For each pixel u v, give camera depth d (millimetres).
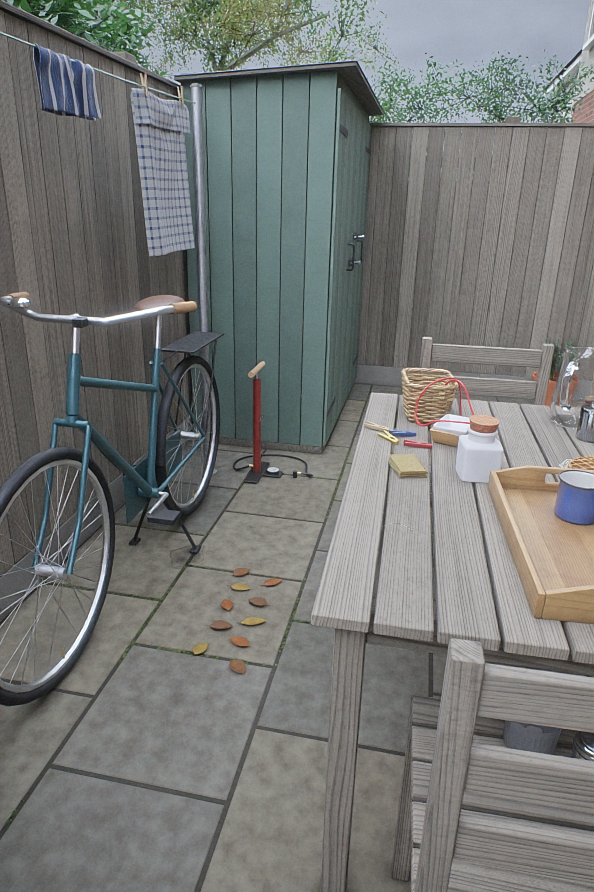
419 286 4472
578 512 1176
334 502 2888
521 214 4174
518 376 4551
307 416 3373
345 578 1013
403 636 907
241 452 3440
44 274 2076
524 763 663
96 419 2508
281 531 2620
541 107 4313
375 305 4584
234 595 2187
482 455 1352
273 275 3141
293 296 3158
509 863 718
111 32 3442
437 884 738
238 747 1579
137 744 1581
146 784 1475
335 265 3142
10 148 1850
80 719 1654
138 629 2003
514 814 936
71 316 1655
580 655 863
